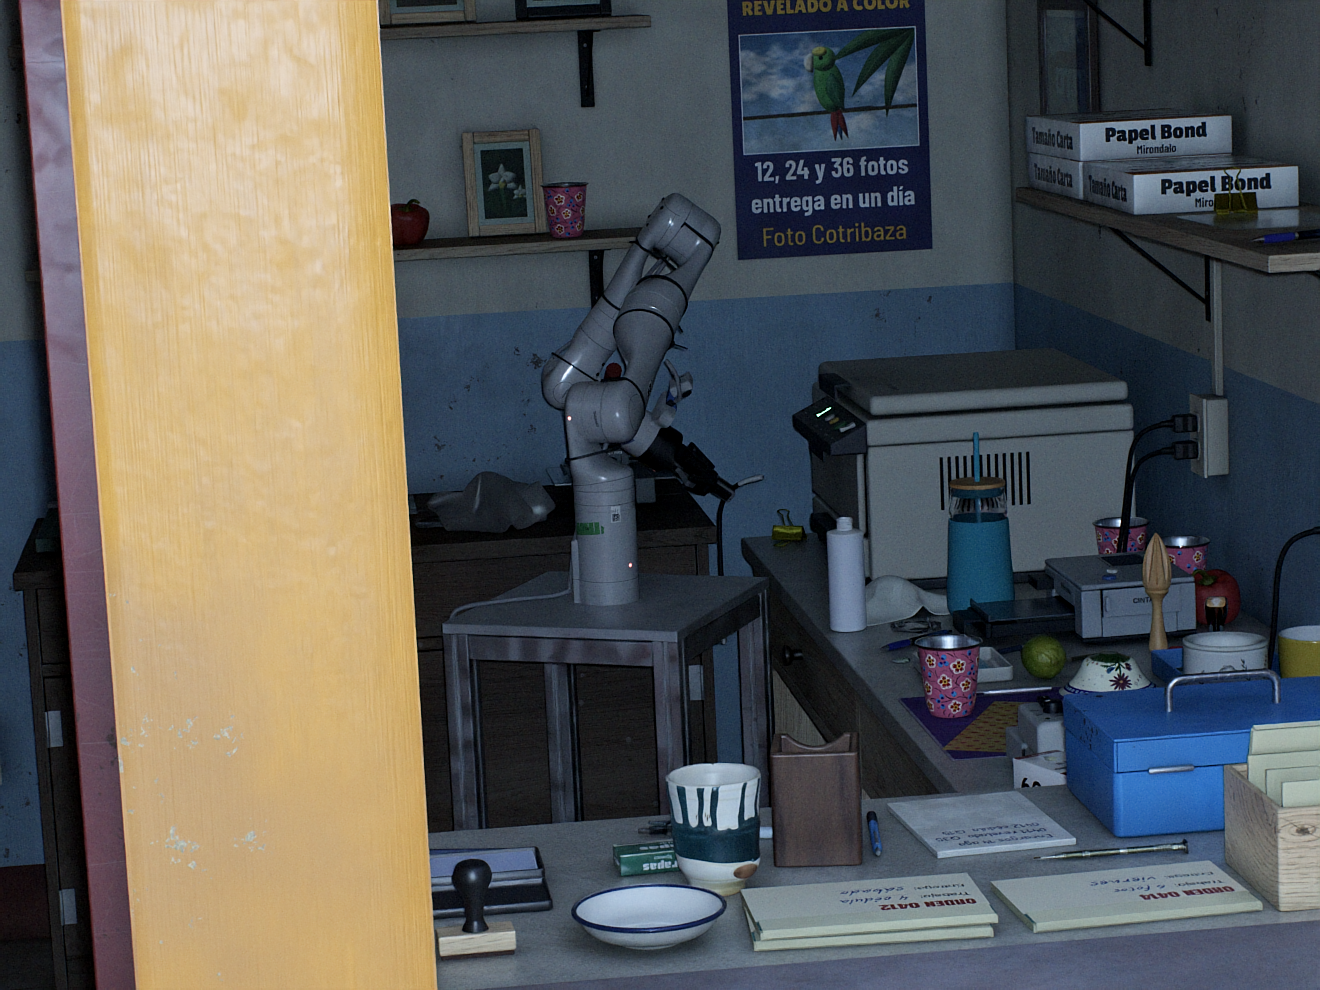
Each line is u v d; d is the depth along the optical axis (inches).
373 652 82.09
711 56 223.57
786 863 107.01
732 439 228.17
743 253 226.02
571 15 219.34
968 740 150.17
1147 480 195.77
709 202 225.26
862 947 97.96
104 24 78.74
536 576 206.80
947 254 227.90
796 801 106.62
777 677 207.12
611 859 108.97
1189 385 185.11
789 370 227.86
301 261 80.24
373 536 81.59
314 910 83.06
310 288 80.38
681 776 105.29
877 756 164.76
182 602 81.31
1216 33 175.49
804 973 93.20
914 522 186.06
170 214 79.66
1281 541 169.63
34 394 221.60
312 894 82.98
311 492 81.23
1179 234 148.71
